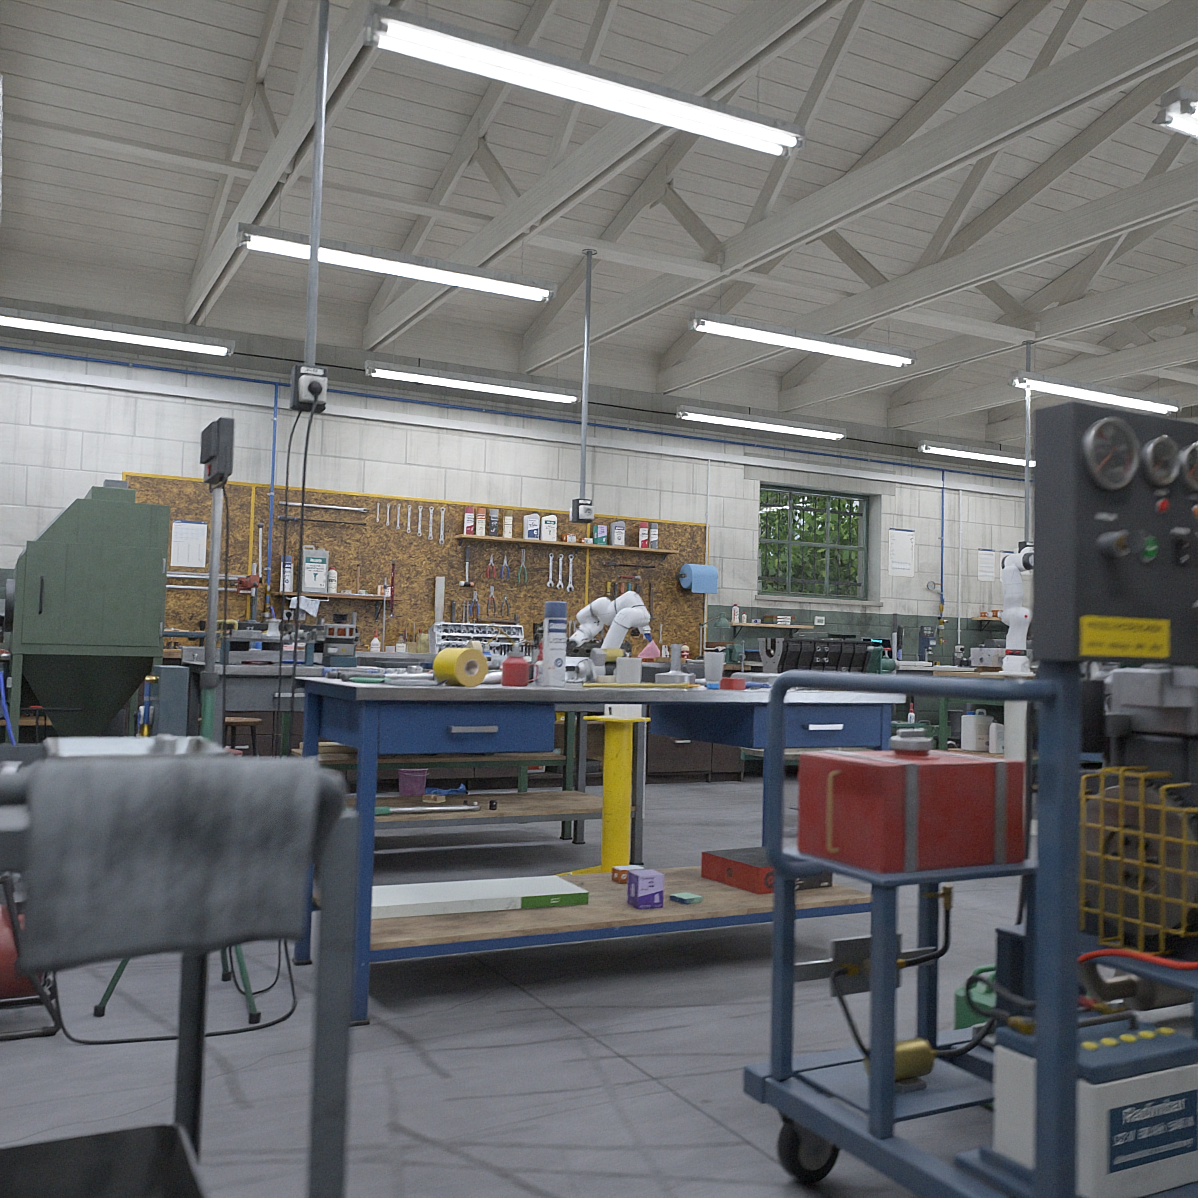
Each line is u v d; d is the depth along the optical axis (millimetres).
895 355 6747
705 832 6187
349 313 8043
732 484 9453
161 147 5280
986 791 1963
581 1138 2268
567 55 6065
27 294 7114
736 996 3238
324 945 979
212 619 3066
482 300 8164
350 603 7941
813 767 2018
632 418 9035
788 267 8184
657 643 9054
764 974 3470
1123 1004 2452
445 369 8333
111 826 802
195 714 4889
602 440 8863
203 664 4426
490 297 8140
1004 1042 1683
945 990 3356
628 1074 2618
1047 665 1544
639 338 8893
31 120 5034
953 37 6240
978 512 10707
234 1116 2326
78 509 4577
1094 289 8930
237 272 7545
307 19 5660
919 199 7589
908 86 6564
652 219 7492
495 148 6684
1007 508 10881
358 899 2911
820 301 8664
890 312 6864
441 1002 3107
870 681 1700
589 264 5916
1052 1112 1502
